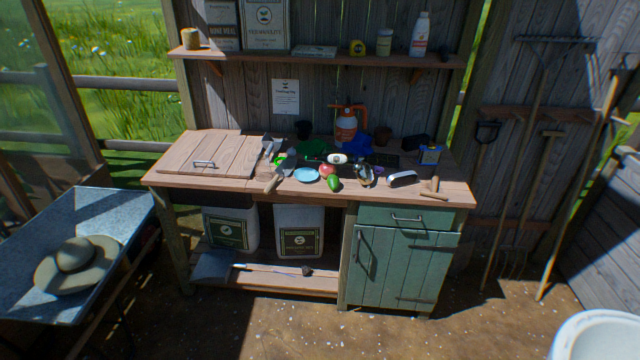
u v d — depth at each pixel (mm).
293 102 1860
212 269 2048
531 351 1818
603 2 1461
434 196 1444
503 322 1959
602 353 1246
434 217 1511
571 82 1660
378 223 1566
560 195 2029
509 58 1628
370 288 1832
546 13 1506
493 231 2240
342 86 1782
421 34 1497
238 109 1923
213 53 1588
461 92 2471
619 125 1730
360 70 1725
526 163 1933
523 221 2023
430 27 1578
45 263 1647
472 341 1862
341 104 1839
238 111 1930
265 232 2323
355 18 1591
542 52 1598
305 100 1849
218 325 1930
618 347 1236
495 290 2145
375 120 1871
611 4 1462
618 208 1816
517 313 2009
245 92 1861
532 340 1870
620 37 1528
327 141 1888
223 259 2115
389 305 1897
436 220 1519
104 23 9211
